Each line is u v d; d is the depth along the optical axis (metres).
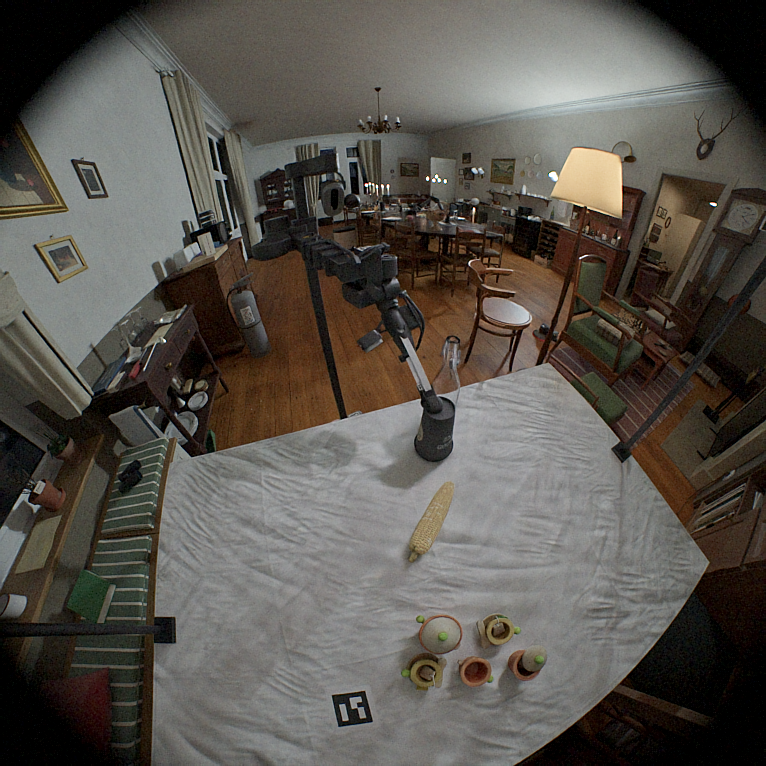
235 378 2.015
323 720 0.220
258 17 0.787
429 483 0.579
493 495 0.544
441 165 5.763
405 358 0.554
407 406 0.749
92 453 0.700
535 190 3.887
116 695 0.232
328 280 3.469
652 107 1.237
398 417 0.722
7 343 0.303
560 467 0.574
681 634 0.319
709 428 1.307
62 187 0.475
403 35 1.231
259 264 4.704
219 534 0.476
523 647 0.297
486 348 2.168
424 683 0.255
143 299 1.270
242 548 0.460
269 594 0.393
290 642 0.326
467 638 0.330
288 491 0.569
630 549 0.381
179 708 0.188
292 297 3.126
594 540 0.422
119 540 0.566
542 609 0.344
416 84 2.401
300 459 0.633
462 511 0.524
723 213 1.109
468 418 0.709
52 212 0.452
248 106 2.397
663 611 0.259
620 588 0.327
